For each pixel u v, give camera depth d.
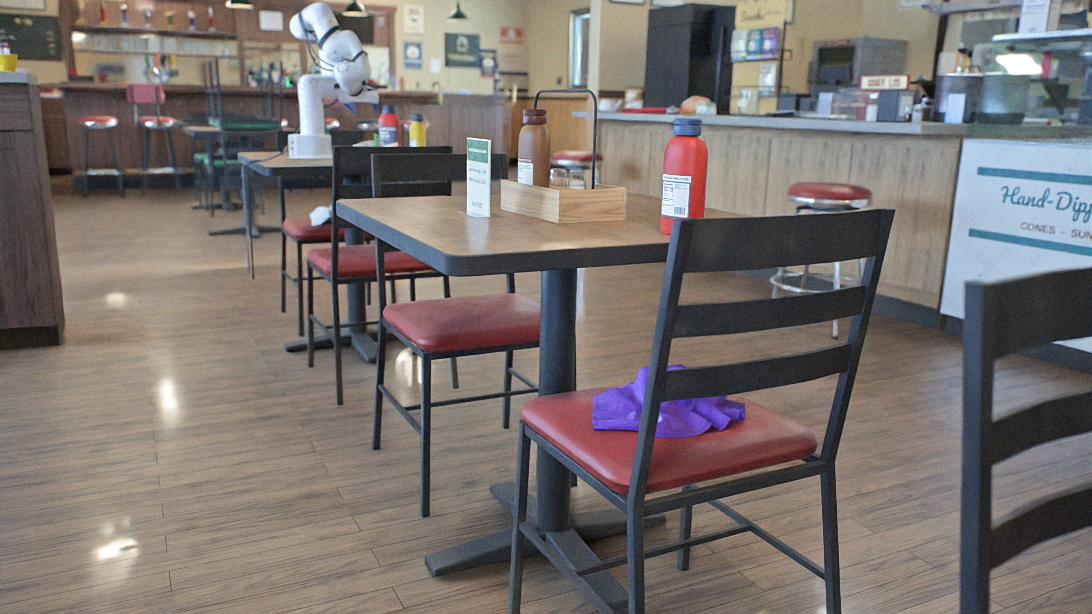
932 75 6.617
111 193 8.422
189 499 2.068
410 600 1.670
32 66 10.255
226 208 7.289
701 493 1.261
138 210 7.225
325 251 2.922
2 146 3.021
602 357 3.305
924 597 1.718
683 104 5.397
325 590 1.698
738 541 1.925
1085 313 0.799
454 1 12.374
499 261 1.259
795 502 2.121
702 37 5.587
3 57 3.002
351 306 3.343
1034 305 0.755
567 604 1.668
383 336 2.261
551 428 1.410
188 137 9.033
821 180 4.373
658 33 5.862
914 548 1.910
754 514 2.054
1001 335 0.730
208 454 2.331
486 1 12.587
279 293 4.269
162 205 7.588
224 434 2.471
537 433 1.473
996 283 0.706
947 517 2.060
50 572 1.740
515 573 1.590
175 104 8.904
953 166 3.663
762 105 5.125
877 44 6.635
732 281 4.806
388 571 1.771
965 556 0.730
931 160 3.768
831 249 1.174
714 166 5.156
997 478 2.286
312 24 2.833
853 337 1.297
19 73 2.983
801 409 2.780
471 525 1.971
